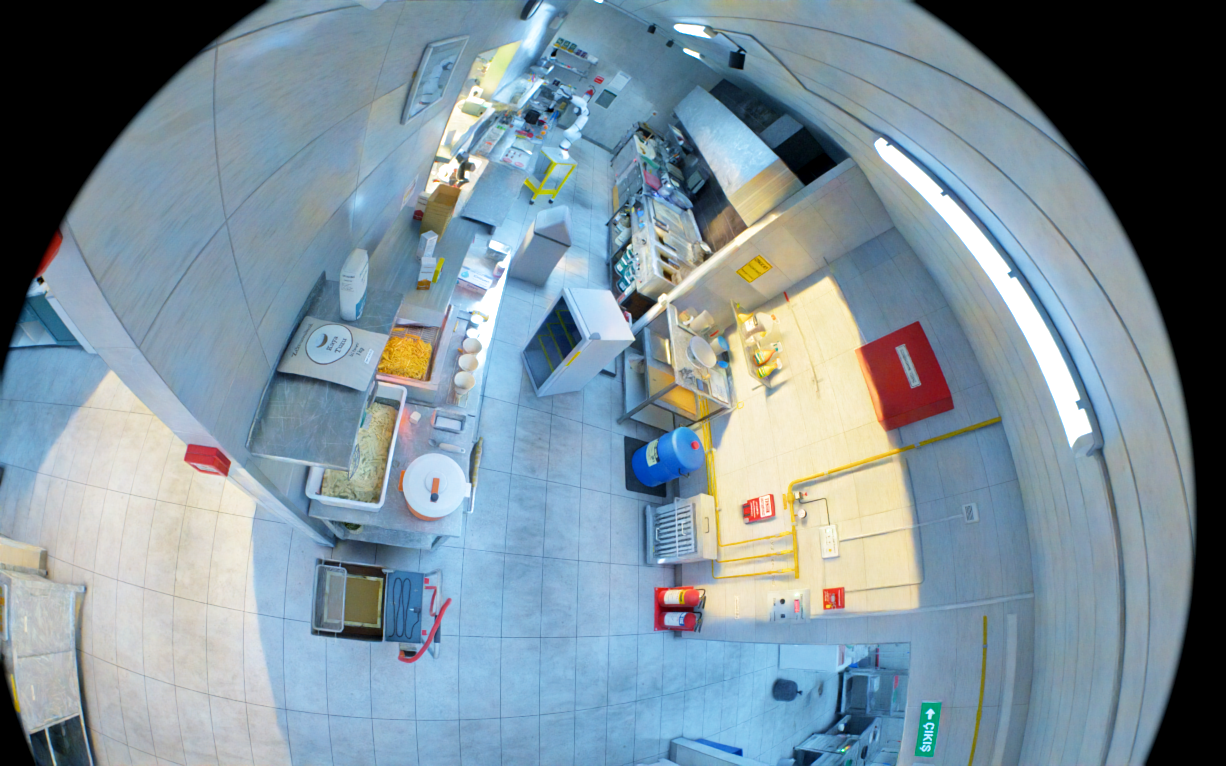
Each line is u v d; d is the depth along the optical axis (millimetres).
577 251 3587
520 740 2286
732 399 2938
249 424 561
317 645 1731
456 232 1067
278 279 469
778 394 2534
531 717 2371
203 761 1019
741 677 3625
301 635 1686
